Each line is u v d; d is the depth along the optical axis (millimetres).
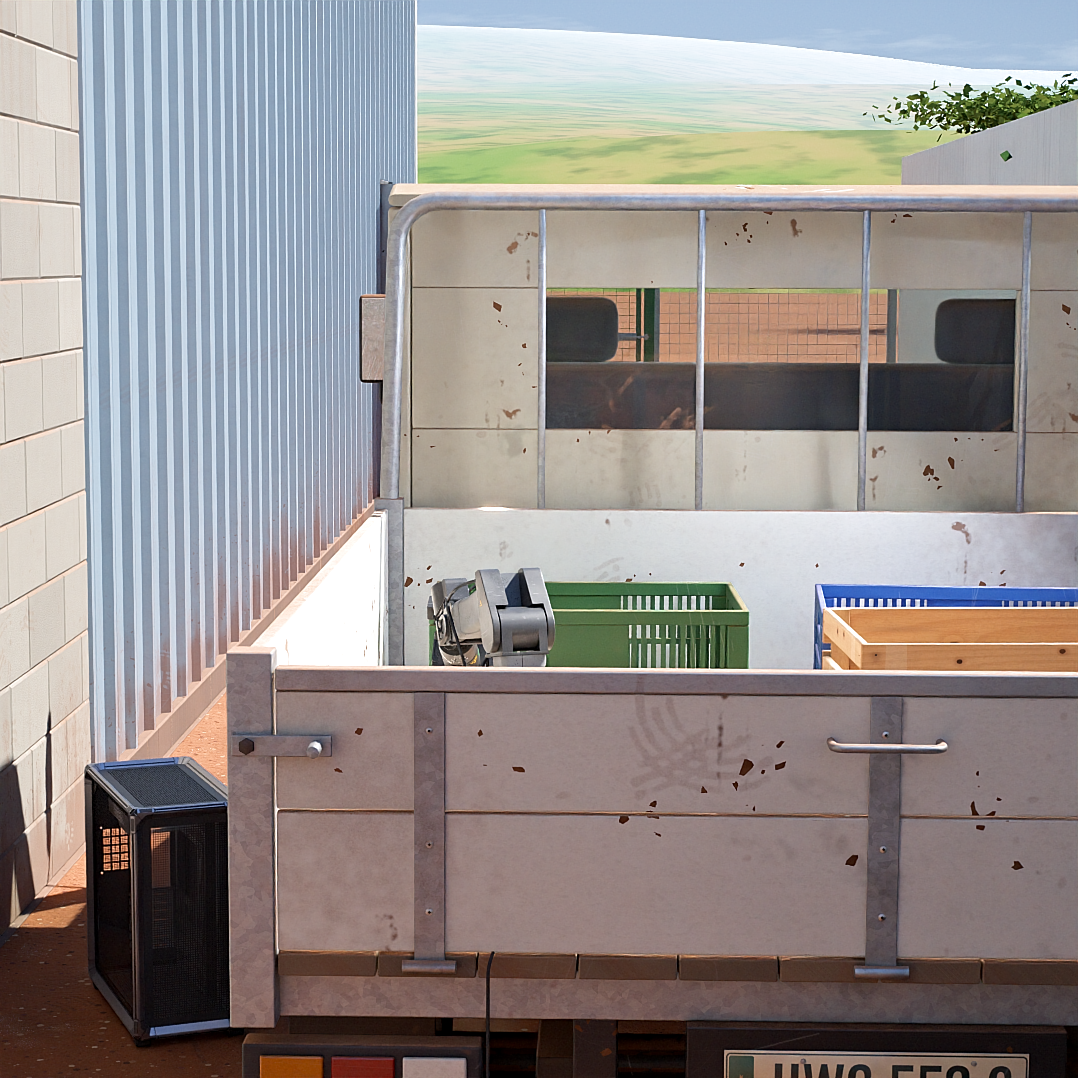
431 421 5124
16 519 6019
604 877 3117
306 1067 3178
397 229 4965
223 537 9283
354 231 13903
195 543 8679
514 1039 4003
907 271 5057
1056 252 5043
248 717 3101
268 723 3101
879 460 5106
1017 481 5003
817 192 4947
